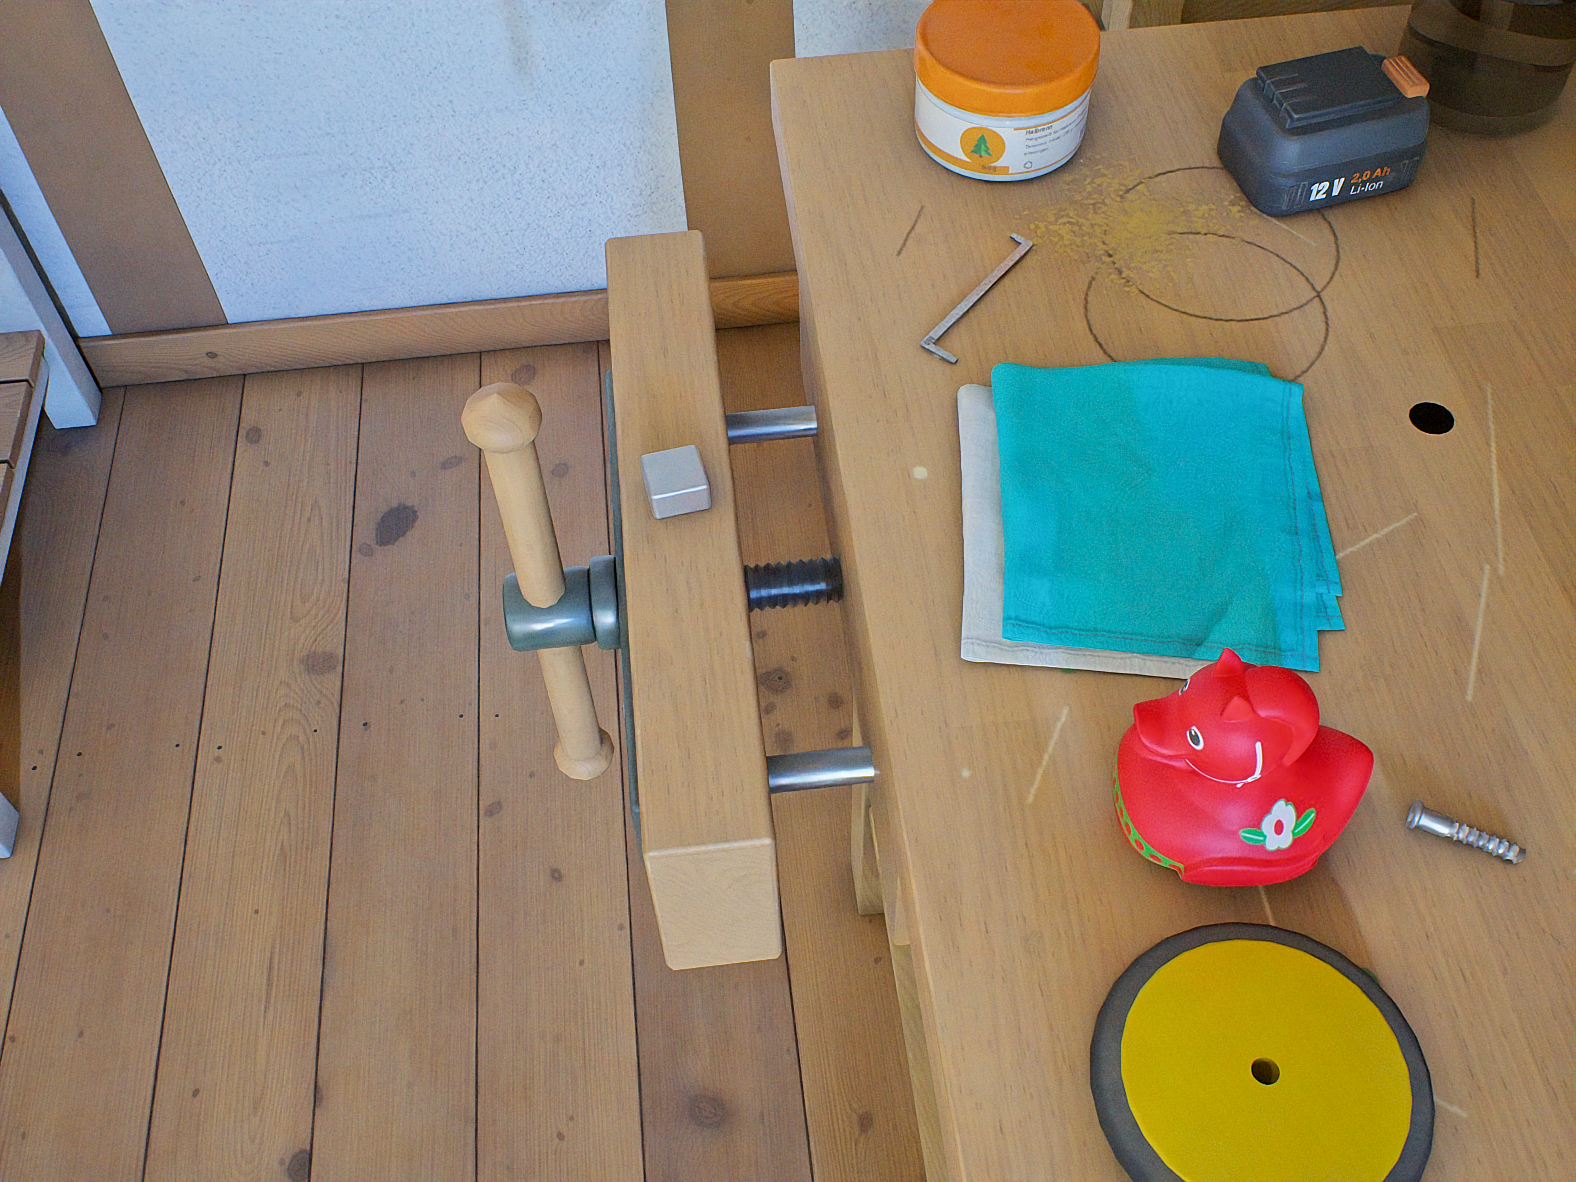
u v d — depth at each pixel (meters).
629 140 1.767
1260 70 0.764
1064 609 0.637
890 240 0.778
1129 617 0.635
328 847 1.575
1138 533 0.656
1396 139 0.763
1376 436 0.696
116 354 1.912
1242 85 0.775
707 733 0.614
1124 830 0.565
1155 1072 0.514
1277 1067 0.515
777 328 1.992
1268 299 0.748
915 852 0.582
